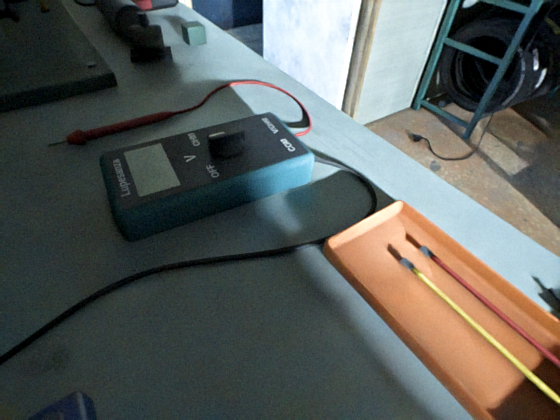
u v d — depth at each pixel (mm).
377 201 310
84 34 516
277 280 249
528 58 1612
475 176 1747
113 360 207
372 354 214
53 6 601
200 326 224
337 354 213
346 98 1941
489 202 1616
